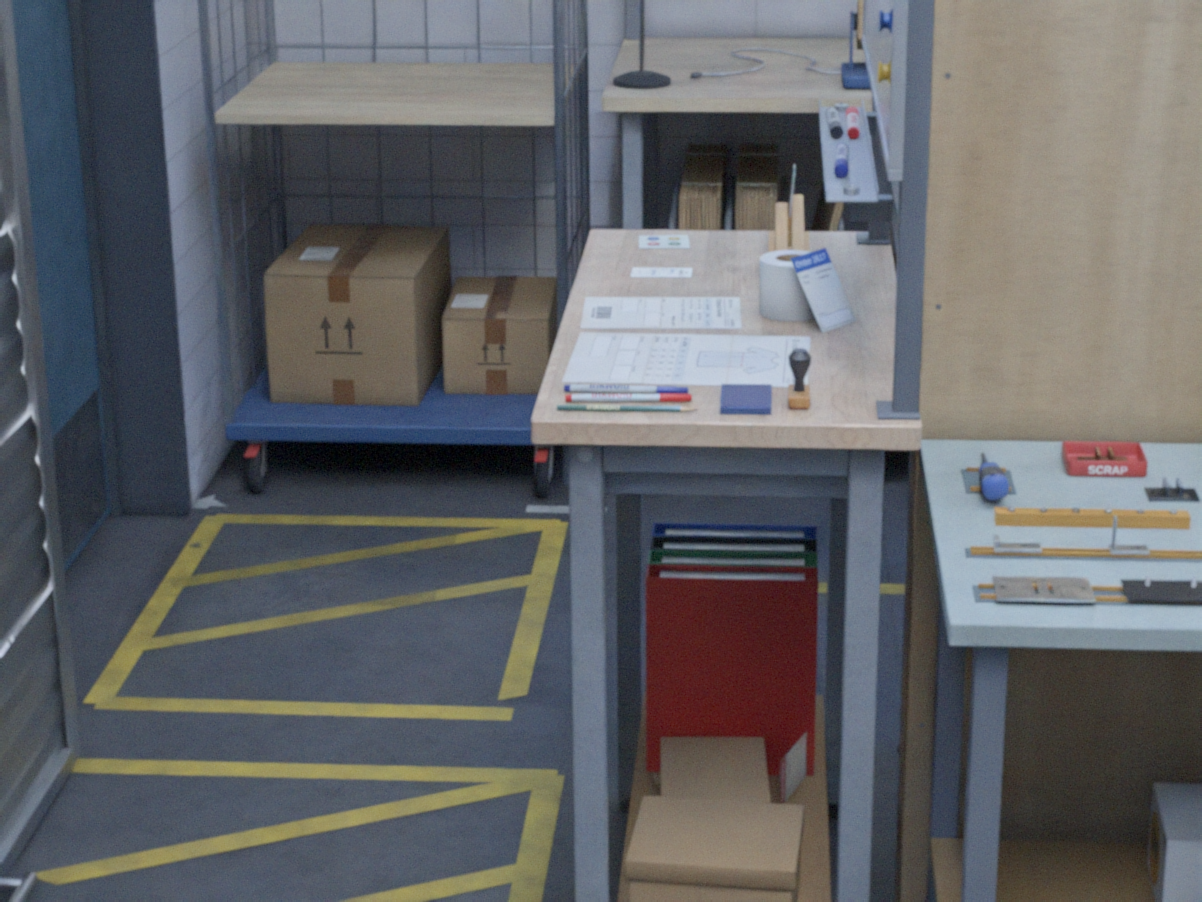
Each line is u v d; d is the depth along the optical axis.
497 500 5.126
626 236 3.495
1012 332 3.017
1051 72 2.902
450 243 5.689
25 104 4.436
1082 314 3.002
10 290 3.682
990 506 2.834
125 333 4.927
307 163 5.648
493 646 4.393
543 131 5.579
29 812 3.713
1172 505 2.831
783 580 3.358
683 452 2.742
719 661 3.408
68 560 4.755
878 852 3.644
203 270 5.160
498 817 3.763
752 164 5.251
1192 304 2.987
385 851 3.662
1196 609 2.533
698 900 3.016
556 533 4.934
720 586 3.368
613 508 5.073
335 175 5.653
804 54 5.237
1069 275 2.986
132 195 4.825
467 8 5.495
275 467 5.341
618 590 3.646
